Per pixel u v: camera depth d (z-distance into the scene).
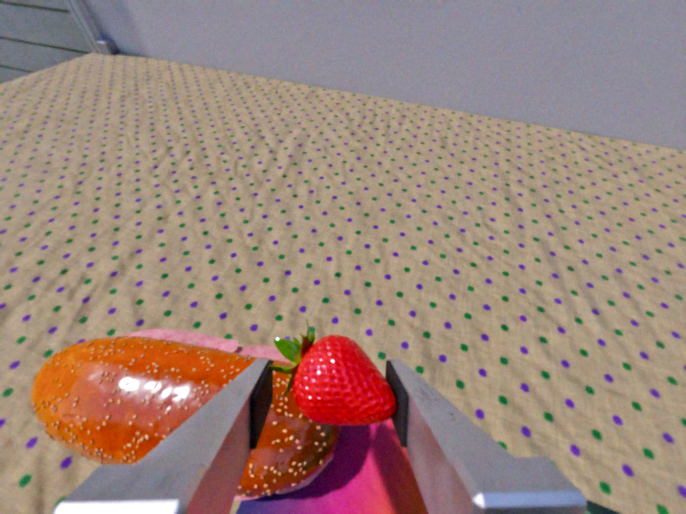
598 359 0.255
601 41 0.423
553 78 0.473
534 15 0.427
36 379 0.176
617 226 0.364
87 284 0.295
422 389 0.104
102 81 0.619
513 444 0.214
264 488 0.155
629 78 0.442
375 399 0.104
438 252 0.331
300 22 0.543
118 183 0.400
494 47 0.471
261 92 0.599
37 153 0.442
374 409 0.103
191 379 0.165
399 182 0.413
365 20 0.505
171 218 0.358
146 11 0.632
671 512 0.191
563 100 0.490
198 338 0.223
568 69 0.459
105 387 0.163
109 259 0.316
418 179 0.418
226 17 0.583
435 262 0.321
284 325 0.270
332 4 0.504
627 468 0.206
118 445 0.155
